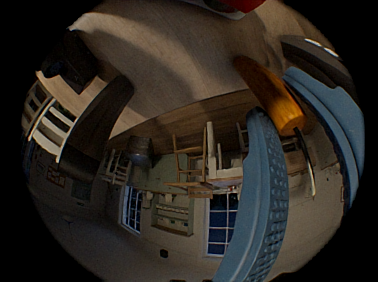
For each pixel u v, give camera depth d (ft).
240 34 0.182
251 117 0.171
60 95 0.273
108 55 0.222
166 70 0.335
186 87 0.410
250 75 0.191
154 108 0.520
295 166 3.435
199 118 4.060
